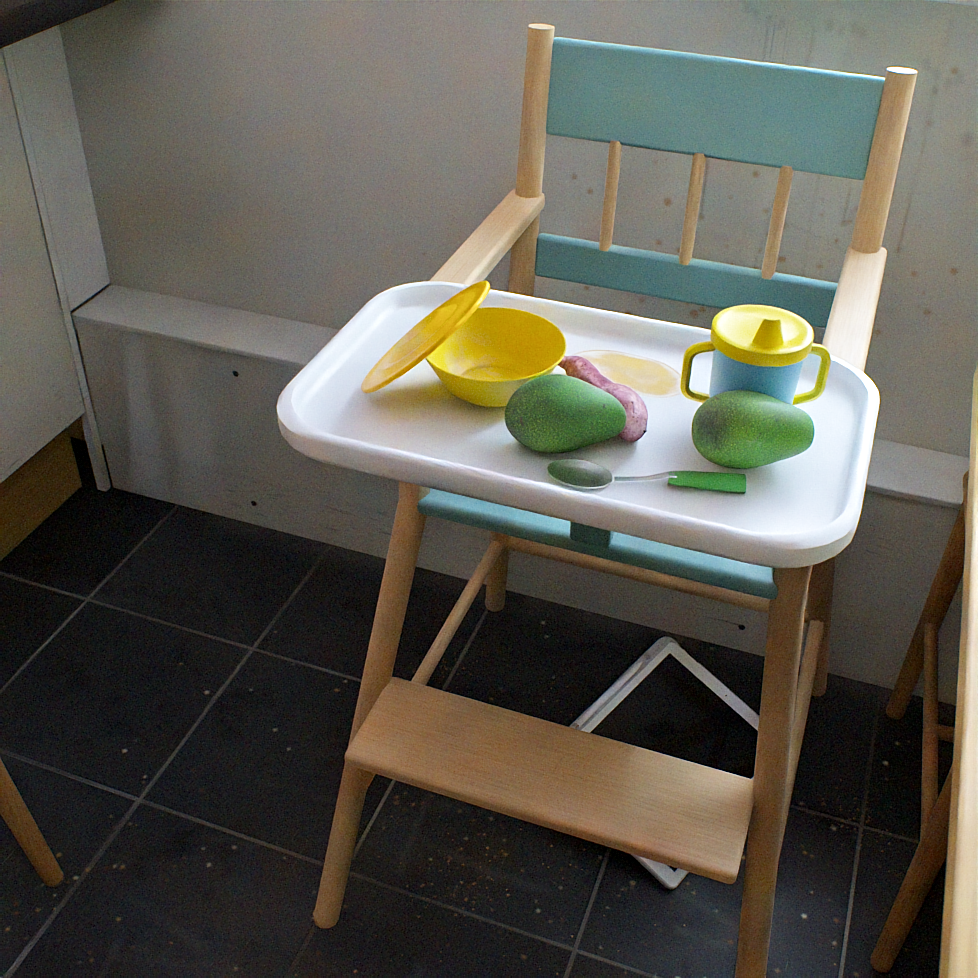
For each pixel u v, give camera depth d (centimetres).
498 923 137.5
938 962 133.5
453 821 149.2
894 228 140.6
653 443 85.5
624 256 124.6
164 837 146.5
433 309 101.8
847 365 91.8
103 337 184.8
